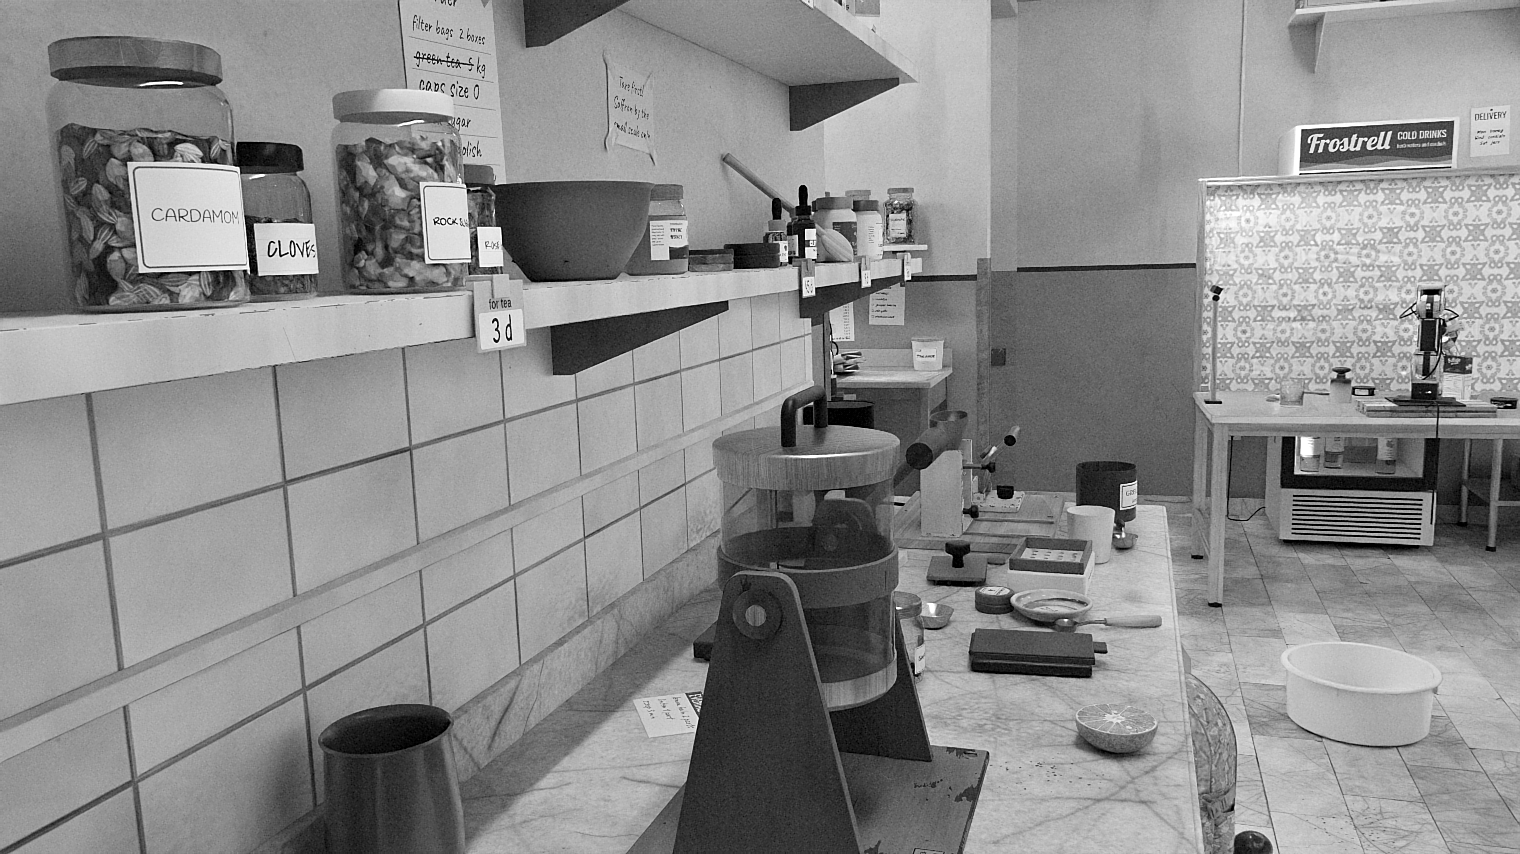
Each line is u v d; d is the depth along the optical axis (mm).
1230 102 5451
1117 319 5758
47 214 639
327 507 851
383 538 916
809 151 2121
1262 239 4748
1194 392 4859
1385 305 4665
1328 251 4690
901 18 4644
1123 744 1008
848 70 1833
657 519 1446
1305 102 5354
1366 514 4981
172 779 717
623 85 1347
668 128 1482
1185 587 4562
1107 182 5673
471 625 1041
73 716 631
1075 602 1422
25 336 393
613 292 835
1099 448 5883
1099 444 5880
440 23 992
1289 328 4774
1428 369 4044
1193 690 2466
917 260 1998
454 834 798
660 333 1132
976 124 4619
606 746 1080
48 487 631
